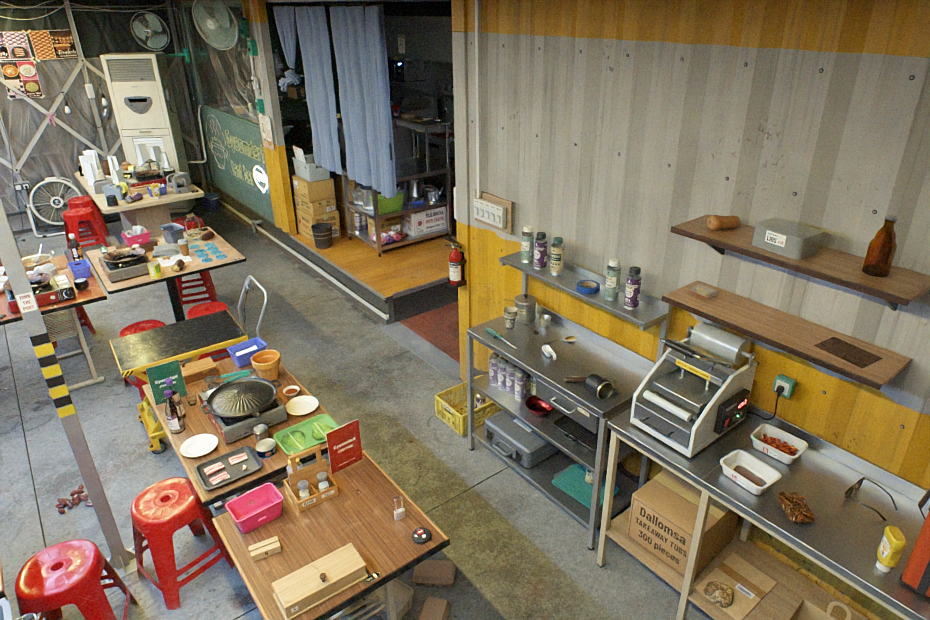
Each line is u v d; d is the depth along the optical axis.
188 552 3.086
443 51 7.188
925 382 2.075
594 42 2.795
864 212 2.082
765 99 2.268
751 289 2.538
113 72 7.188
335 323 5.307
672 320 2.906
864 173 2.064
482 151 3.657
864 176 2.065
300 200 6.363
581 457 2.984
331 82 5.162
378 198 5.969
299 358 4.786
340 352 4.867
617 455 2.707
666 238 2.761
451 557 3.059
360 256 6.005
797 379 2.484
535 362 3.113
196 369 3.149
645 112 2.705
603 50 2.792
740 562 2.709
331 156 5.568
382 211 5.887
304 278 6.176
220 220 7.846
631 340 3.151
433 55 7.360
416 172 5.991
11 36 6.842
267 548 2.150
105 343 5.001
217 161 8.018
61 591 2.354
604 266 3.109
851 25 1.970
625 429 2.573
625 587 2.893
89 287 4.222
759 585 2.600
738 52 2.272
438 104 9.008
